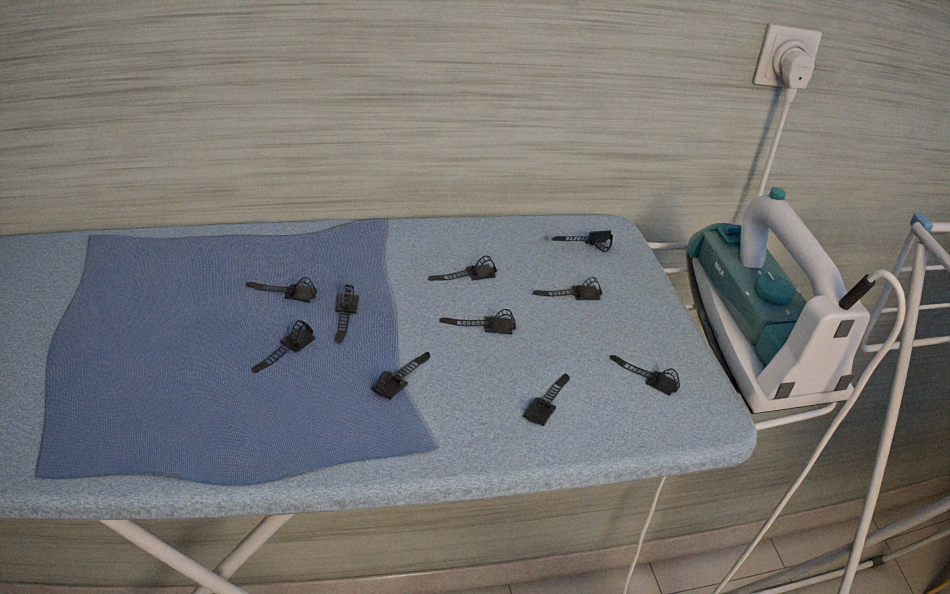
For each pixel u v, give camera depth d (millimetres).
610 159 957
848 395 740
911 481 1704
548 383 715
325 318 747
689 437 681
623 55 871
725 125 958
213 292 756
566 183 966
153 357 678
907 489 1707
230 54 777
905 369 852
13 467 560
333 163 883
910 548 1506
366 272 808
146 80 771
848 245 1139
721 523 1572
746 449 682
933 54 947
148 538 826
